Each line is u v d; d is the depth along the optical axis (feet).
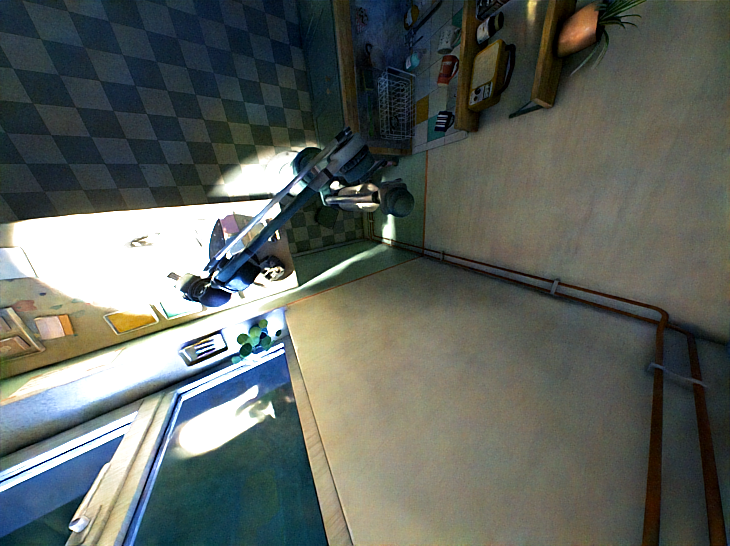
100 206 4.084
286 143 5.727
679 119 1.854
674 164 1.936
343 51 3.374
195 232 2.923
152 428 2.155
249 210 3.303
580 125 2.415
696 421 1.374
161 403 2.436
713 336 1.970
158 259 2.542
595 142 2.346
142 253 2.482
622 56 2.036
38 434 2.085
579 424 1.439
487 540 0.998
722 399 1.485
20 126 3.337
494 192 3.479
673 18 1.753
